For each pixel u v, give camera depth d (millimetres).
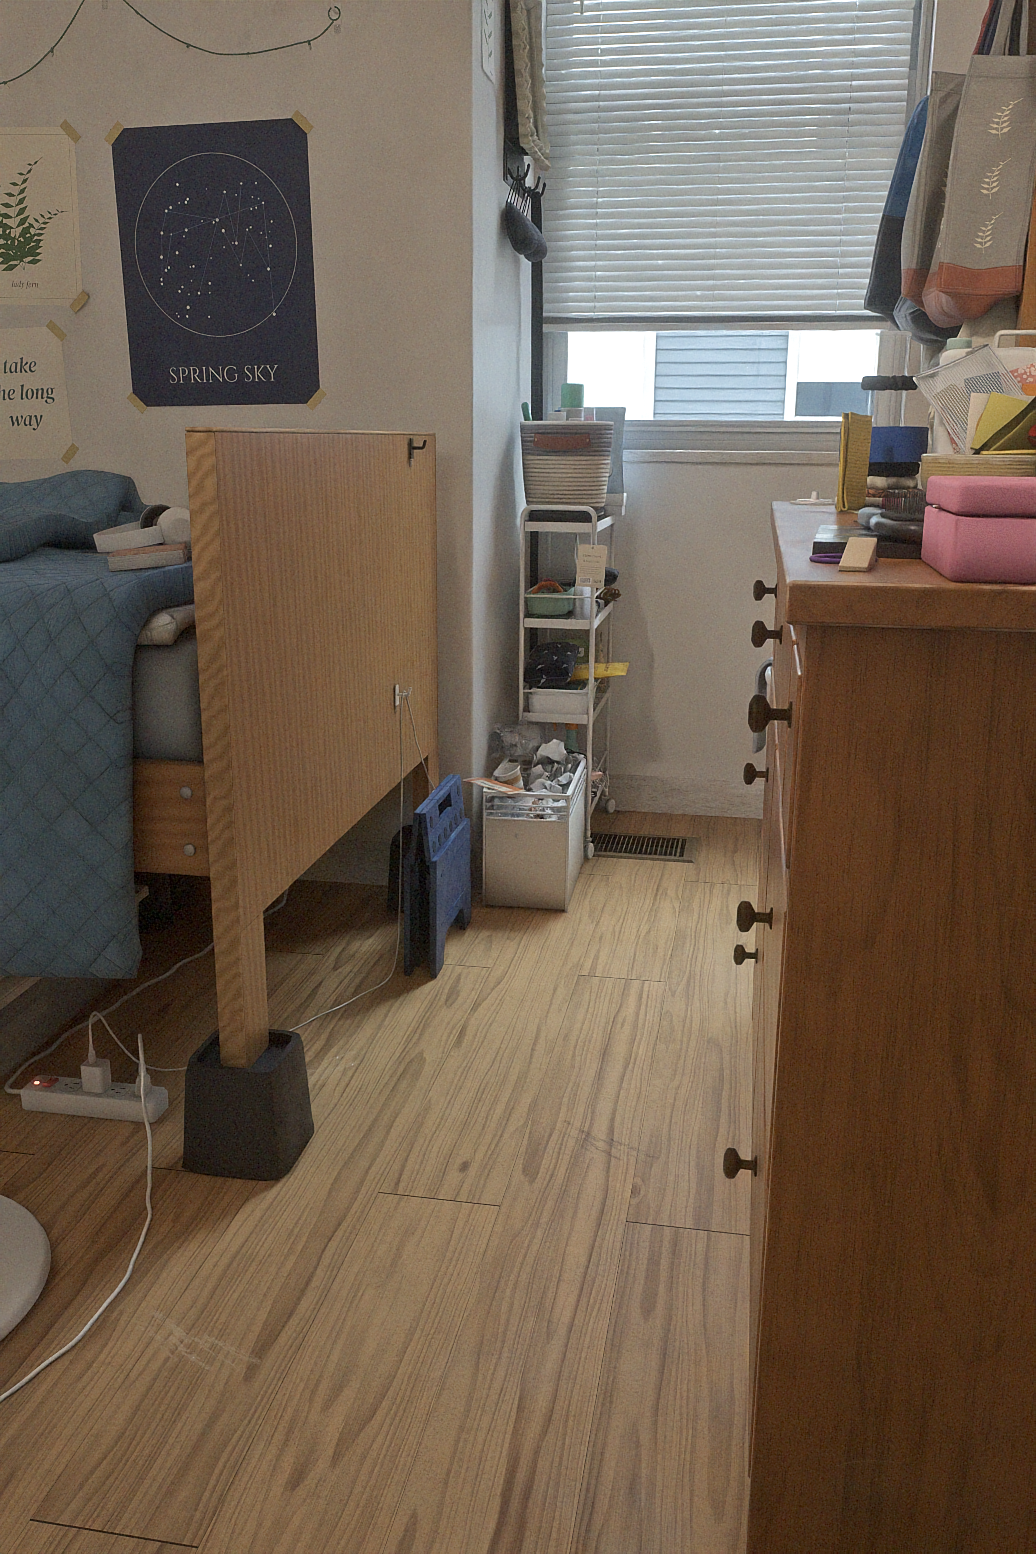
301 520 1761
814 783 904
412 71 2365
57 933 1612
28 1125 1797
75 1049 2021
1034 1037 922
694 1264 1507
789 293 3000
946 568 855
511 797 2690
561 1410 1278
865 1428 1028
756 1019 1678
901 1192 971
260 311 2523
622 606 3227
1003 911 903
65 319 2599
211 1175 1679
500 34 2567
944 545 870
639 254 3036
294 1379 1317
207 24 2408
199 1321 1402
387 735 2245
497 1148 1749
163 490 2653
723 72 2904
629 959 2389
